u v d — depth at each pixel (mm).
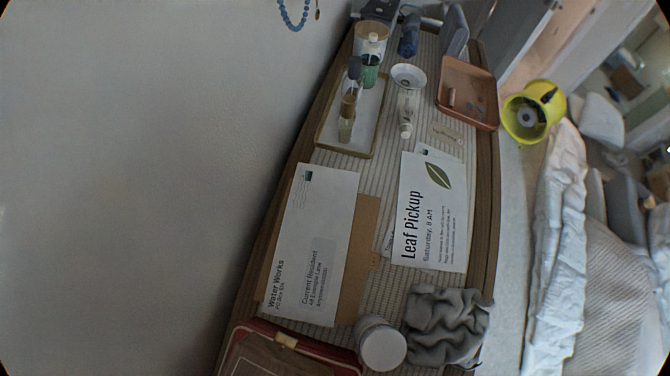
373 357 217
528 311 942
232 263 343
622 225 767
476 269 353
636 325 470
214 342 321
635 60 1566
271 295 303
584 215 1045
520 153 1337
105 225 114
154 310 174
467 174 419
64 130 73
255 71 255
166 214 178
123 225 130
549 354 797
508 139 1375
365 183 410
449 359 277
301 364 213
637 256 602
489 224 382
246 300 335
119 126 110
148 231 158
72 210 87
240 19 188
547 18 650
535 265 1024
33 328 54
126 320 136
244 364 188
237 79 226
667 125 891
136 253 147
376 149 435
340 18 526
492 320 963
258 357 192
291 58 341
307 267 319
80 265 94
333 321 291
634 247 636
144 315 159
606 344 579
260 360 191
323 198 356
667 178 915
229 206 294
